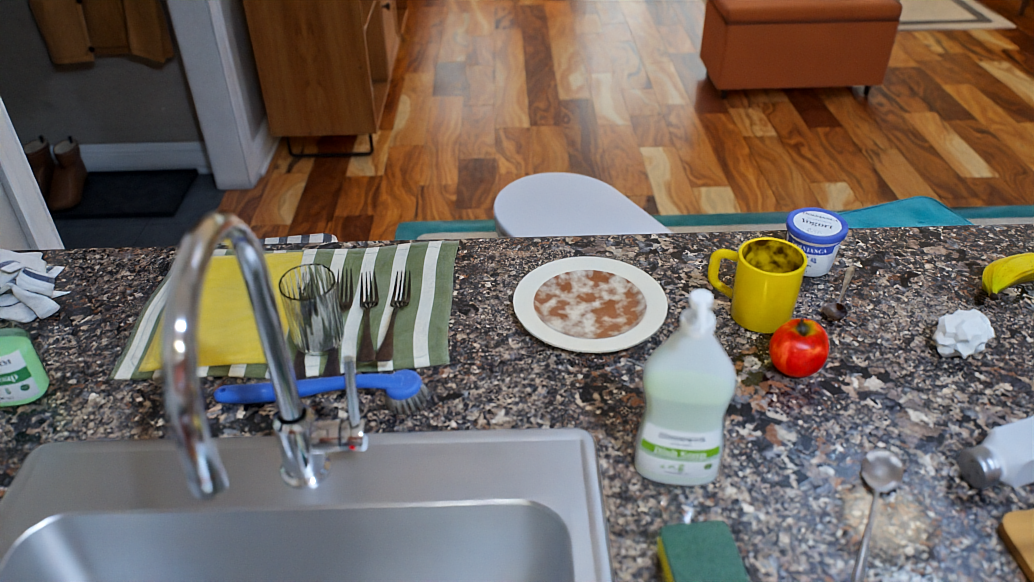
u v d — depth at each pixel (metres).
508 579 0.894
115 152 3.253
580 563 0.766
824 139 3.426
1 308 1.061
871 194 3.063
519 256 1.176
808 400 0.934
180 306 0.536
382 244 1.208
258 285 0.704
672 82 3.932
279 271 1.150
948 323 0.977
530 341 1.026
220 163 3.120
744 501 0.823
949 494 0.824
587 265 1.129
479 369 0.987
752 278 0.988
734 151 3.357
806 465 0.858
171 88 3.108
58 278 1.156
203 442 0.554
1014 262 1.079
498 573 0.888
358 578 0.889
